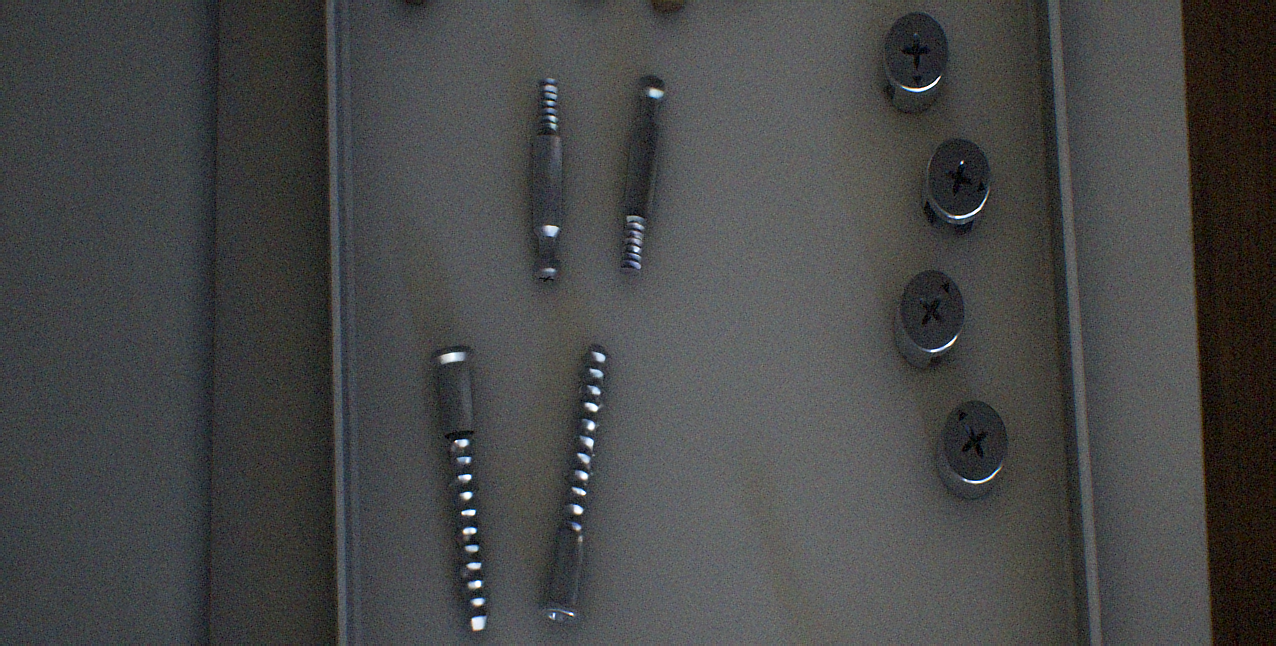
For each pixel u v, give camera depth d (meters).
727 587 0.716
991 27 0.742
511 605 0.715
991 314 0.728
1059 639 0.713
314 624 0.716
